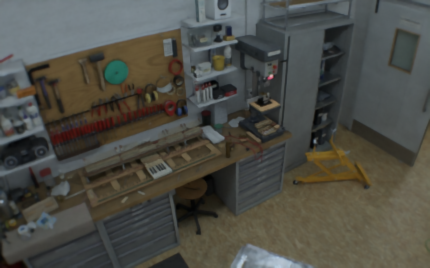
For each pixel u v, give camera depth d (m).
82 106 2.856
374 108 4.642
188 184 3.519
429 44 3.608
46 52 2.474
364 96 4.731
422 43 3.681
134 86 3.070
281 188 4.042
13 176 2.766
